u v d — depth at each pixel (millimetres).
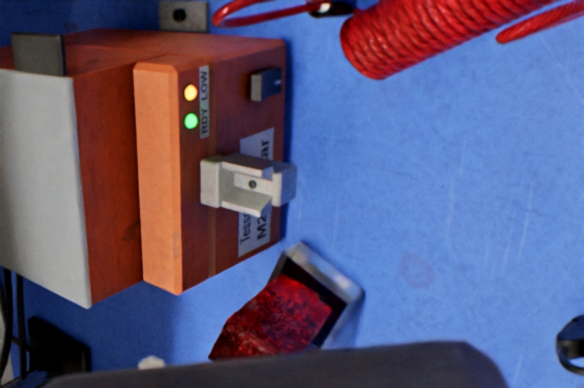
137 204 387
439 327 369
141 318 582
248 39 386
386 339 400
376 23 309
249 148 384
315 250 419
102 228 377
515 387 345
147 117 356
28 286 715
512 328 336
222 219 389
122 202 380
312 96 384
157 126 353
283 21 381
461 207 338
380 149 362
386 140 358
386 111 352
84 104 343
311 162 400
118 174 372
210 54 353
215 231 389
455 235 345
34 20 557
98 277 386
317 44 370
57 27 538
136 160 377
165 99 342
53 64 334
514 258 324
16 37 350
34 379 683
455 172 334
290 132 404
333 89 372
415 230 362
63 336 682
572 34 272
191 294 523
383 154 362
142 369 50
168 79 335
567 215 298
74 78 335
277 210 420
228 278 486
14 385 675
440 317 367
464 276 348
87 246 374
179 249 375
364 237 389
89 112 347
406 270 374
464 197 335
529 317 328
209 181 362
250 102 374
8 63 390
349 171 382
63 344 679
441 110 329
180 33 429
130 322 597
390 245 377
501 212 322
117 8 480
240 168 347
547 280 315
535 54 286
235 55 356
